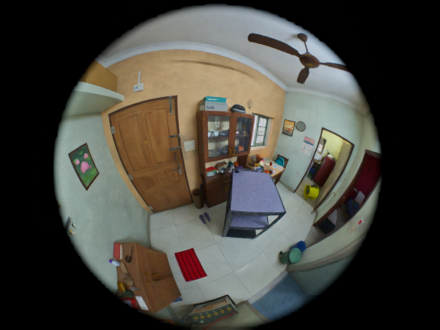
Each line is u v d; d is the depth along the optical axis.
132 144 0.830
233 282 0.578
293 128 1.688
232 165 1.658
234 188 0.923
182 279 0.571
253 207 0.716
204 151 1.069
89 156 0.271
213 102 0.854
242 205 0.741
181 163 1.332
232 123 1.036
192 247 1.091
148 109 0.737
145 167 1.075
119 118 0.567
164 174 1.282
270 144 2.164
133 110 0.635
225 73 0.851
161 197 1.454
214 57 0.637
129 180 0.995
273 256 0.850
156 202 1.450
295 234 1.076
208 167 1.503
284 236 1.121
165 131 0.994
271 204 0.725
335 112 0.517
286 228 1.255
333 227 0.557
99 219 0.256
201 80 0.815
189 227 1.413
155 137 0.964
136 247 0.403
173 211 1.670
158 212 1.581
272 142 2.167
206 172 1.392
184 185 1.566
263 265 0.756
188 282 0.544
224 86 0.975
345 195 0.441
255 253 0.975
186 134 1.147
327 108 0.664
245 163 1.595
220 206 1.869
